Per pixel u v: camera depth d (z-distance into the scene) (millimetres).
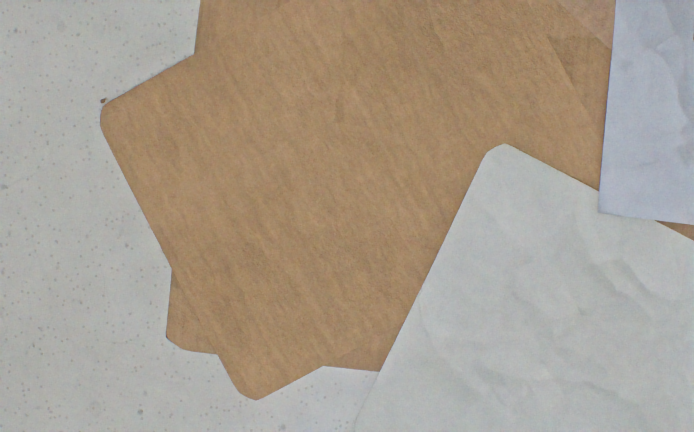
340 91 422
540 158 422
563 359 422
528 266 421
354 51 422
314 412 425
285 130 422
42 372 425
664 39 421
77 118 425
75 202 425
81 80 425
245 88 422
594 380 422
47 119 425
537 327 421
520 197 420
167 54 425
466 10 422
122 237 425
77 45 425
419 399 422
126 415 425
